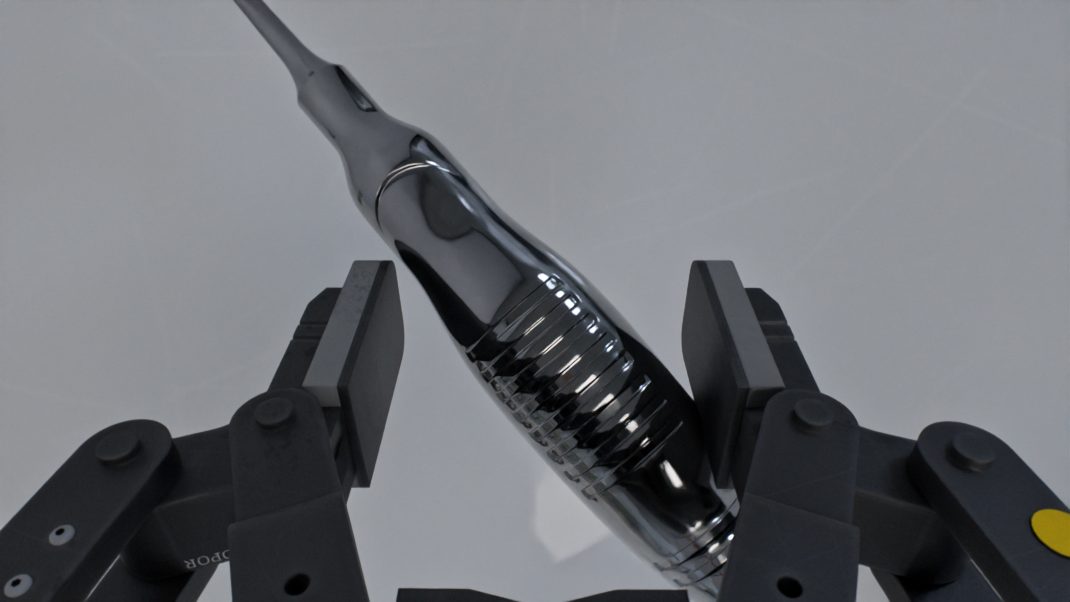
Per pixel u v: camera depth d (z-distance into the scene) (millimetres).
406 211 123
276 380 107
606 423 116
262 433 91
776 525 73
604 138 386
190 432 355
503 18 390
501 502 360
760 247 384
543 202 380
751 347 106
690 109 391
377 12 387
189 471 92
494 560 357
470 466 361
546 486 362
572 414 117
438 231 122
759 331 109
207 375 359
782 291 382
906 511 88
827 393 377
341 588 67
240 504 82
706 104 391
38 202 364
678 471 116
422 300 370
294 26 383
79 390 354
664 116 389
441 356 367
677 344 375
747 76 395
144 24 378
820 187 390
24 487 347
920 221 391
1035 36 408
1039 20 410
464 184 126
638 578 360
